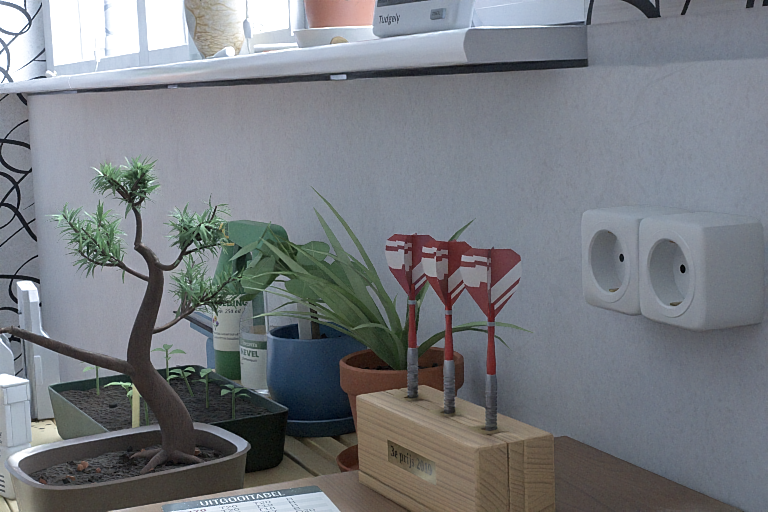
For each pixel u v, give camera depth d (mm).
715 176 783
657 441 861
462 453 723
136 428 1012
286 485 848
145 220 2101
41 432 1244
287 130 1458
